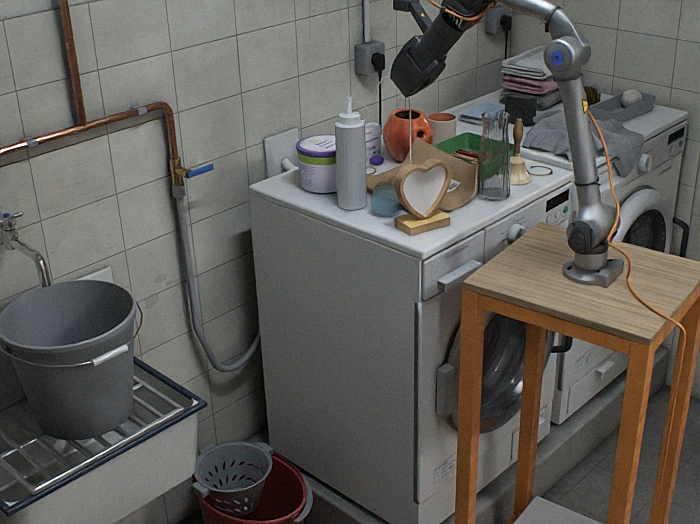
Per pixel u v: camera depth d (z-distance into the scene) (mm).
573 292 1820
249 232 2540
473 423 2016
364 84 2698
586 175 1791
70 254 2144
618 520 1863
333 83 2604
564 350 2442
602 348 2822
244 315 2623
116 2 2034
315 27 2490
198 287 2464
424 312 2056
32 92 1954
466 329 1918
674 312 1749
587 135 1769
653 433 2977
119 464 1992
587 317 1733
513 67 2784
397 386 2195
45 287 2064
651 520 2205
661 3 2743
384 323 2148
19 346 1841
